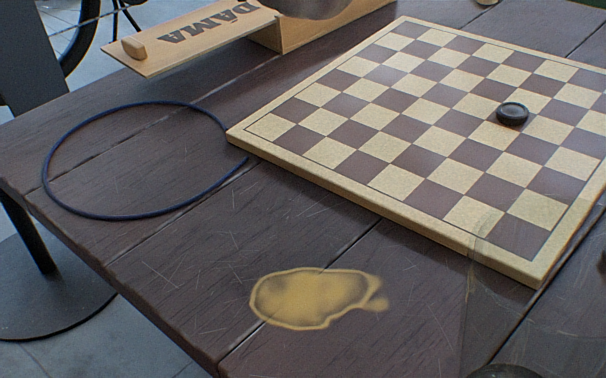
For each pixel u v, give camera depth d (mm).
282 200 468
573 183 447
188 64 652
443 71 587
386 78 582
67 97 610
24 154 536
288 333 370
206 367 375
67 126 568
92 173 508
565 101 534
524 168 464
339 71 598
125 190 488
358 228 439
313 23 667
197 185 488
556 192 441
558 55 623
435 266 407
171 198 477
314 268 410
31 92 1081
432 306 381
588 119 510
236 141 522
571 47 635
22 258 1440
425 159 480
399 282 397
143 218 460
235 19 637
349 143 502
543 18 692
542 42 647
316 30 676
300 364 353
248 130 525
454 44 629
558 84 557
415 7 735
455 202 438
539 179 453
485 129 507
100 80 634
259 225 447
